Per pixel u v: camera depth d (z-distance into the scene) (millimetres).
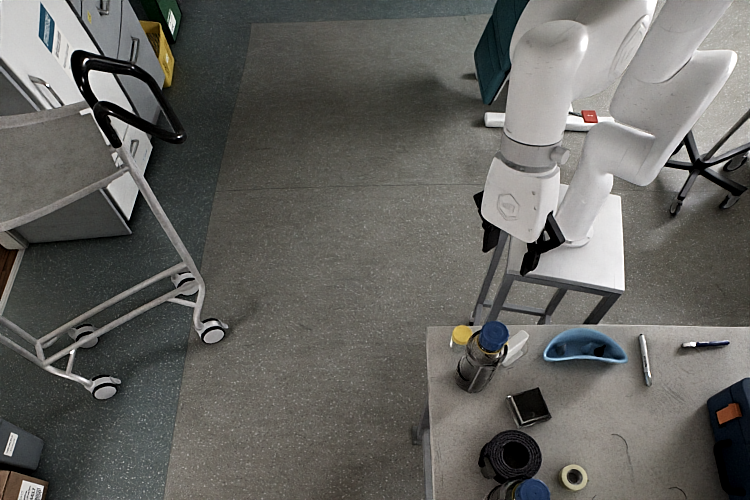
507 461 965
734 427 897
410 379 1908
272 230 2208
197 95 2619
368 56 2693
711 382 1012
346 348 1970
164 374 1953
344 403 1880
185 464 1810
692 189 2241
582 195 999
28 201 1141
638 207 2204
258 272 2124
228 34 2828
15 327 1599
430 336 1077
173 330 2029
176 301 1793
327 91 2574
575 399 1009
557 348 1043
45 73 1670
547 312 1752
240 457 1813
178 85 2664
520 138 512
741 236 2124
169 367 1965
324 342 1984
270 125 2481
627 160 869
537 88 456
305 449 1815
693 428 975
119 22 2147
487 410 1007
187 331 2025
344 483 1762
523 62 447
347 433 1833
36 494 1722
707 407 991
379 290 2068
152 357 1985
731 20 2593
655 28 734
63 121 1244
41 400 1931
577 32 434
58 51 1749
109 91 1987
